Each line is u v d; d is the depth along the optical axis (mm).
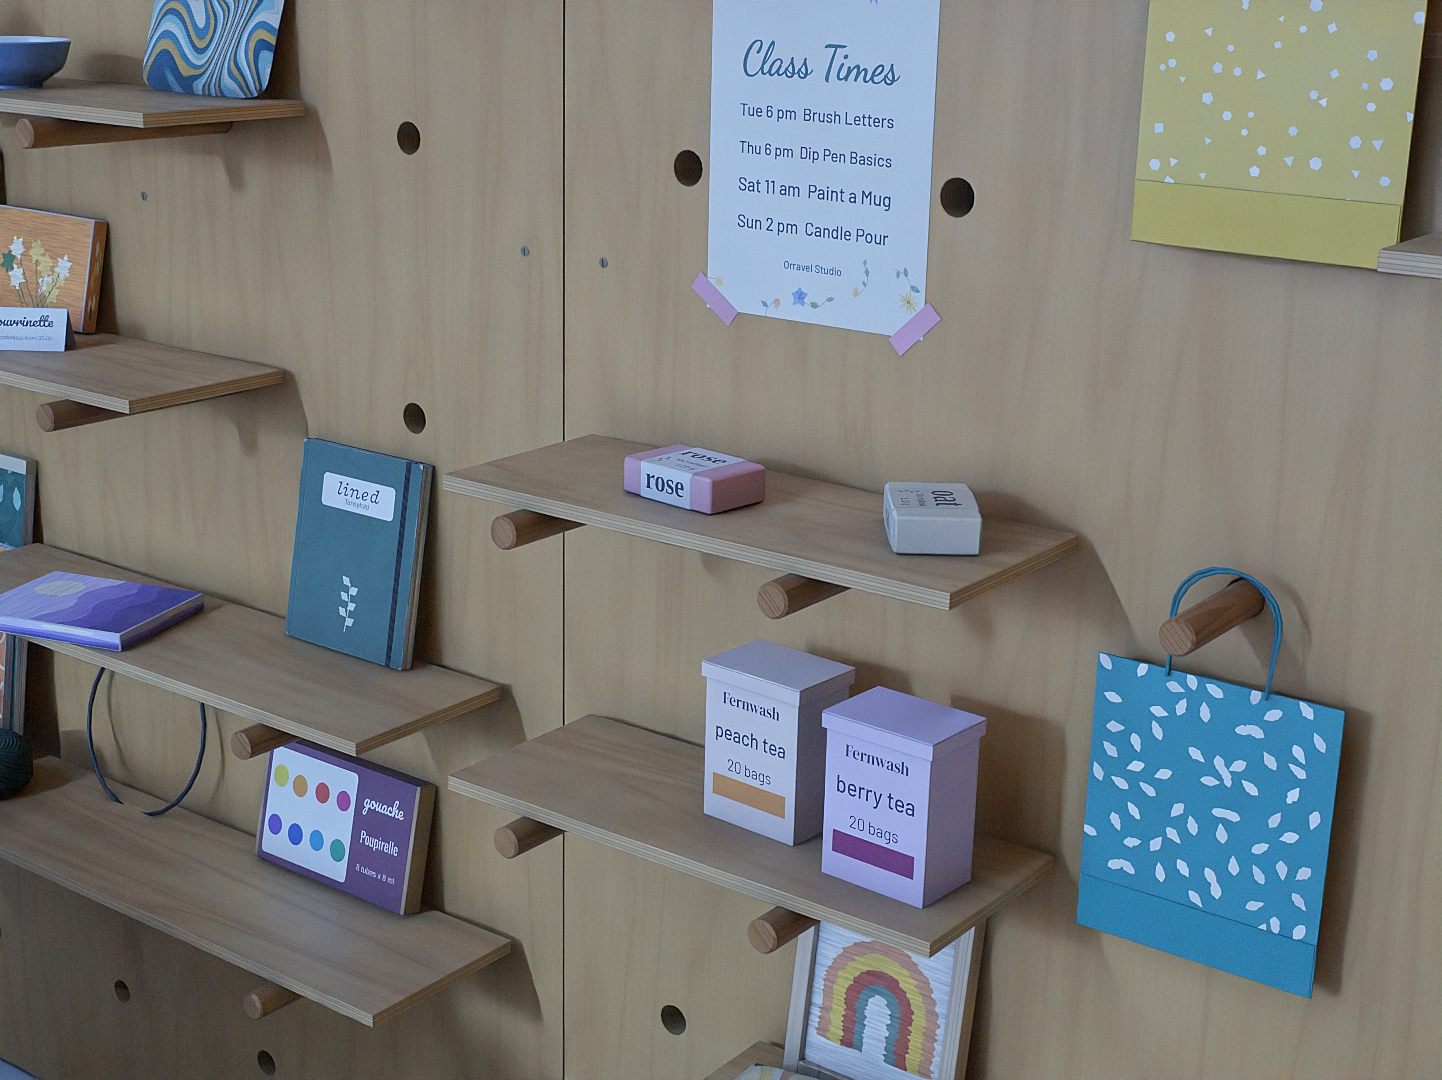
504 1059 1888
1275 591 1332
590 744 1643
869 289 1468
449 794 1854
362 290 1779
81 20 1927
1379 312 1251
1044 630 1443
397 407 1785
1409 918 1325
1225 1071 1432
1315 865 1320
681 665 1653
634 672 1685
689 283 1564
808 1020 1612
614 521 1418
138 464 2022
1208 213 1266
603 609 1691
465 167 1676
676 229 1560
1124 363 1361
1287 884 1335
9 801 2087
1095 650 1422
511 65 1623
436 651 1823
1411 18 1170
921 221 1430
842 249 1474
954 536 1333
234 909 1872
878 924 1357
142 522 2039
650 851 1465
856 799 1396
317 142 1773
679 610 1642
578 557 1695
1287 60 1218
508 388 1701
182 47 1793
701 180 1536
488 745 1809
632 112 1561
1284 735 1314
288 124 1790
